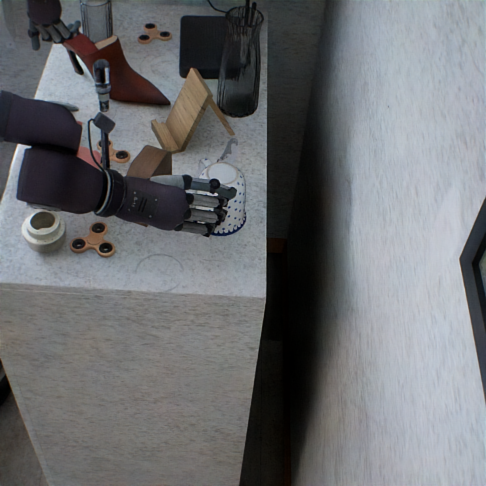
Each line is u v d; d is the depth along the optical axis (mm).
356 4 1333
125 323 1243
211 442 1583
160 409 1471
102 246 1212
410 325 858
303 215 2009
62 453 1637
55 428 1542
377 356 1020
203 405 1457
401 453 857
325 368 1474
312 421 1609
